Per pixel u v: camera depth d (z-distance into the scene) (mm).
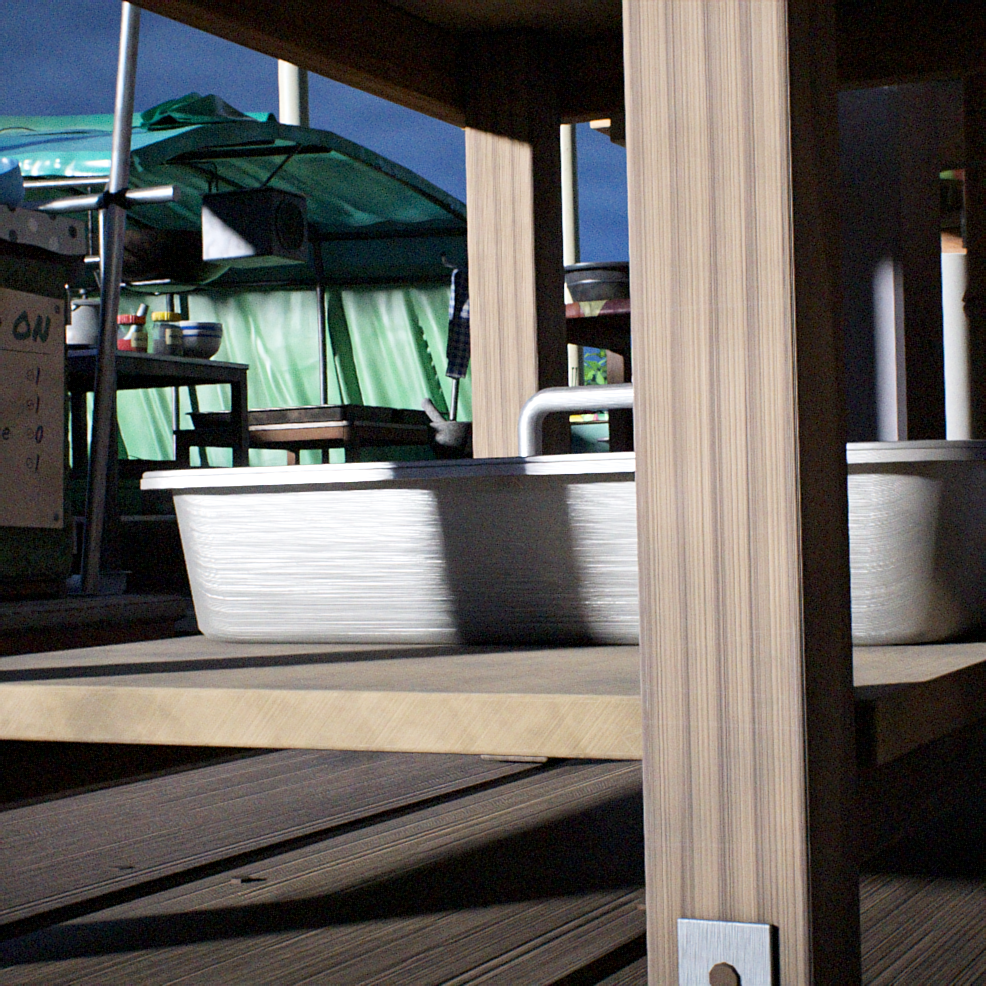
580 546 747
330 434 5054
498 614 765
